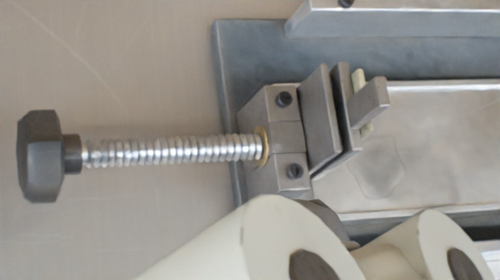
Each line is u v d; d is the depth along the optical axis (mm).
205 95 497
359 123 424
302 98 456
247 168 476
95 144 432
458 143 506
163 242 471
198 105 494
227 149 449
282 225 114
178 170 482
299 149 451
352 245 150
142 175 477
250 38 499
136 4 499
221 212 483
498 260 503
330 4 480
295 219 117
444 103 510
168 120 488
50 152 413
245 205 112
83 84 480
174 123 488
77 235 460
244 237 107
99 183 469
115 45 490
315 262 114
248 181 475
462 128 509
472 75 532
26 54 475
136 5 498
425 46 528
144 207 473
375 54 518
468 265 150
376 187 487
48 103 472
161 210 475
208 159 449
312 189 469
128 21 495
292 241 114
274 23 505
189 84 496
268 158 453
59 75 477
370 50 517
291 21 497
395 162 493
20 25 478
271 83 496
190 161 485
